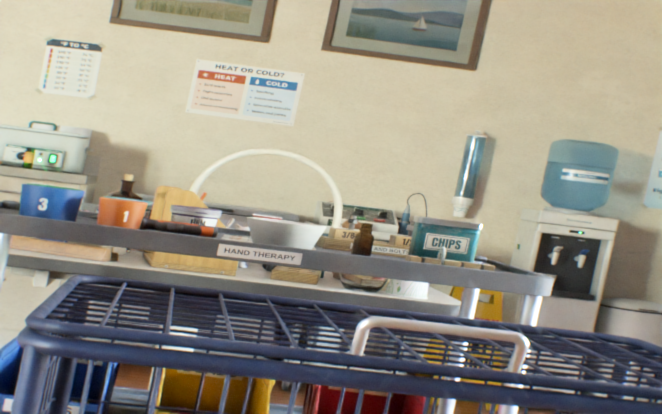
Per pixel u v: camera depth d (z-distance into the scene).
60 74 5.763
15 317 5.226
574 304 5.615
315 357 1.083
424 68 5.897
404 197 5.919
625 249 6.016
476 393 1.093
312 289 2.563
